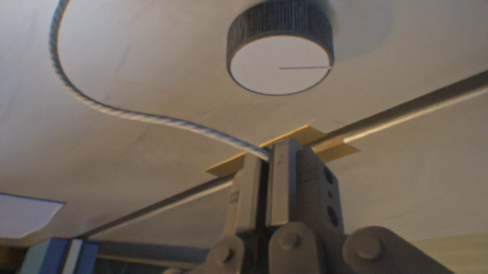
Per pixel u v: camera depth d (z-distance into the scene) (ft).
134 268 4.255
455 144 0.978
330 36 0.601
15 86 0.812
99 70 0.754
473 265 1.935
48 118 0.921
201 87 0.790
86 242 2.002
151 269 3.998
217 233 1.820
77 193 1.372
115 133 0.976
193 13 0.618
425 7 0.602
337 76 0.748
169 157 1.094
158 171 1.186
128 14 0.626
